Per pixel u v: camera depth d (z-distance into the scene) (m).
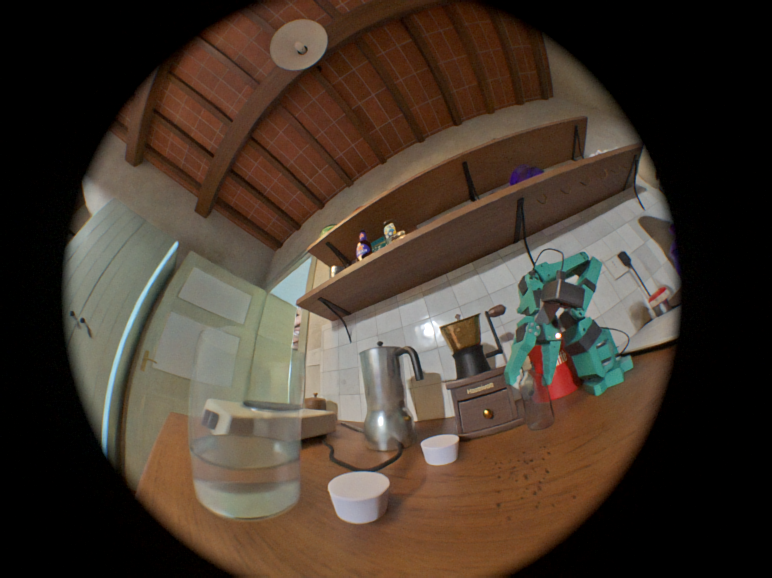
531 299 0.169
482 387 0.200
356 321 0.666
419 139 1.163
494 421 0.163
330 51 0.412
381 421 0.224
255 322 1.449
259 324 1.514
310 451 0.193
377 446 0.201
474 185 0.537
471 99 0.776
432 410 0.367
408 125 1.090
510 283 0.381
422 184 0.548
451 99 0.790
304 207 1.761
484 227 0.366
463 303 0.450
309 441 0.246
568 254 0.280
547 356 0.142
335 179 1.533
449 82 0.678
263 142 1.030
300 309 3.389
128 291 0.367
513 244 0.411
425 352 0.456
